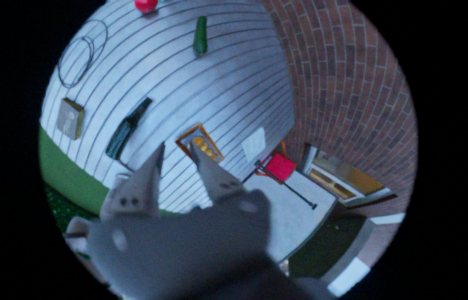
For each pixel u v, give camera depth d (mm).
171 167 371
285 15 197
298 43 320
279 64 413
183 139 344
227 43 252
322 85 421
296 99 718
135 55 134
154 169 61
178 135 334
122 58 115
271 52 352
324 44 204
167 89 245
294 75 552
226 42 248
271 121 595
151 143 288
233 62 305
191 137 360
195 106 322
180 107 305
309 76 457
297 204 1244
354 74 177
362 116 262
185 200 497
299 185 1436
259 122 529
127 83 163
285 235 997
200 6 119
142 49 136
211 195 65
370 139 252
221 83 328
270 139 666
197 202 560
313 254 768
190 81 272
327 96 442
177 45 185
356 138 373
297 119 884
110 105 155
